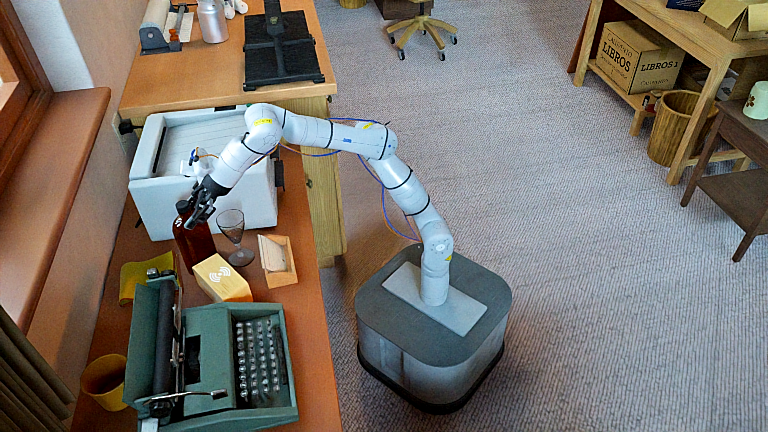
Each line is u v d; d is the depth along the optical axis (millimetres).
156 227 1471
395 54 3981
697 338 2088
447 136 3163
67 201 1184
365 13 4573
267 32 1787
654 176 2840
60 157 1302
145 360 1095
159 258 1450
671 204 2672
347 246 2505
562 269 2369
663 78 3103
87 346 1258
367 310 1849
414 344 1743
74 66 1511
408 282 1926
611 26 3202
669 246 2458
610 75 3263
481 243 2500
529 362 2026
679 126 2718
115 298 1366
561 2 4656
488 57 3910
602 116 3287
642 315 2175
